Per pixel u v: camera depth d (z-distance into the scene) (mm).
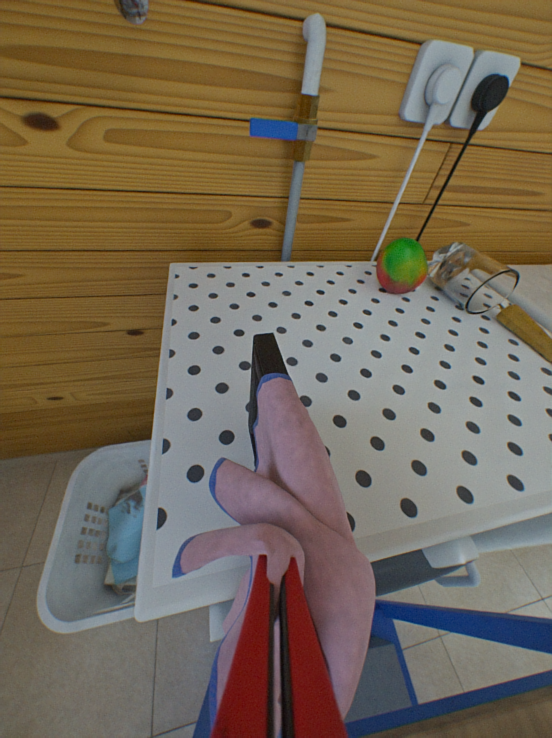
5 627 706
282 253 500
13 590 756
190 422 244
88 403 780
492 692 194
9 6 265
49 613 569
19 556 807
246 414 255
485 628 402
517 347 368
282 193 450
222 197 437
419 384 303
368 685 537
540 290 498
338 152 420
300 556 77
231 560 178
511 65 366
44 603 578
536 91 408
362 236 541
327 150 415
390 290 414
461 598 842
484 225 578
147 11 283
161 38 300
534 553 948
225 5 293
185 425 241
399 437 254
